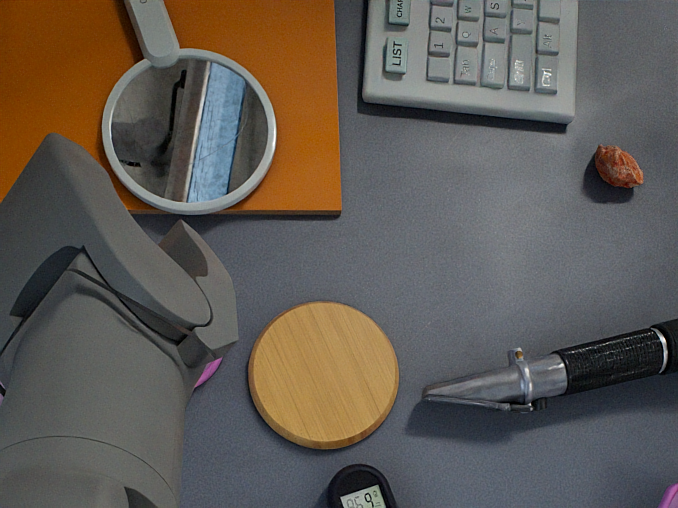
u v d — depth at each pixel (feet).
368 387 1.506
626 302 1.598
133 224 0.942
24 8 1.566
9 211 1.007
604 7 1.675
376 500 1.456
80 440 0.675
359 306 1.559
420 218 1.590
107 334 0.816
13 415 0.720
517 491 1.535
